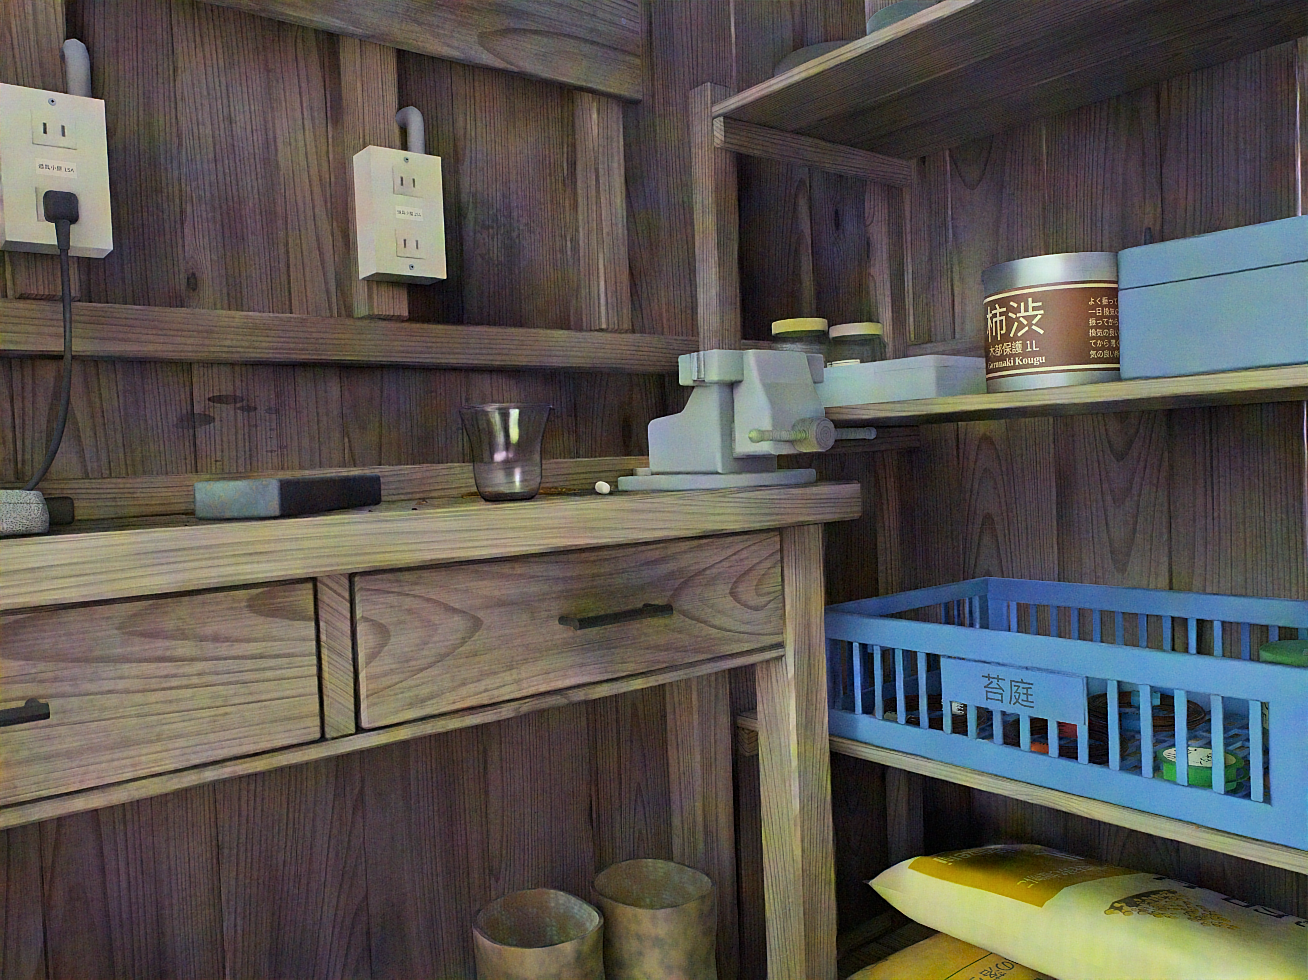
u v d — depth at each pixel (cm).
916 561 154.9
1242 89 115.9
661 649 91.5
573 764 122.0
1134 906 105.5
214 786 96.7
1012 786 95.6
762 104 119.2
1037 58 108.6
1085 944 102.4
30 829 87.0
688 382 92.1
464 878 112.9
